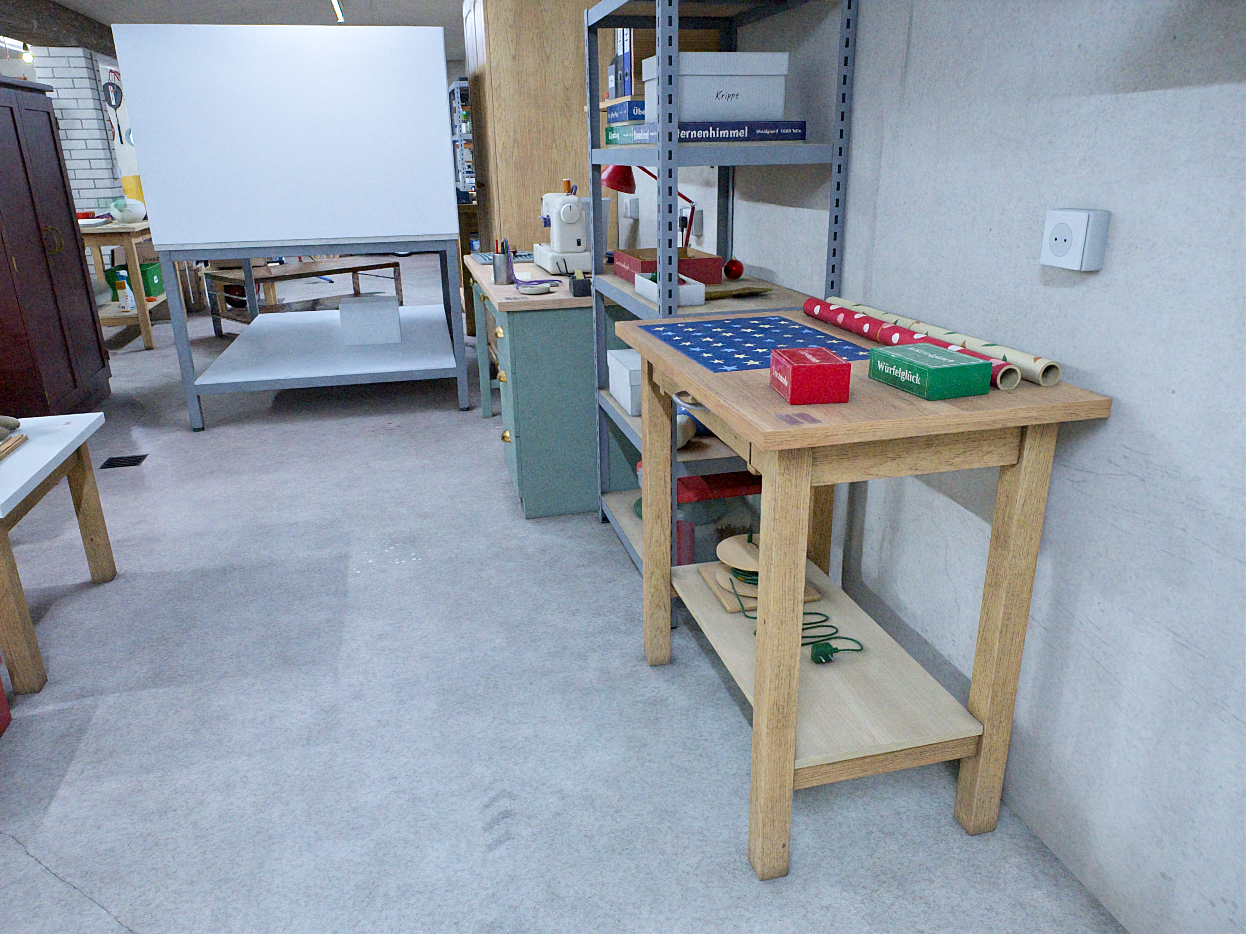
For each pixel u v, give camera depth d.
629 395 2.573
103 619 2.457
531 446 2.994
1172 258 1.220
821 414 1.268
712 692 2.075
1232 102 1.111
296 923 1.472
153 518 3.141
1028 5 1.441
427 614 2.451
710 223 3.000
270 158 3.805
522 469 3.013
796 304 2.168
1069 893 1.501
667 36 1.869
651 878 1.549
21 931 1.466
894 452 1.333
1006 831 1.639
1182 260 1.205
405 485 3.408
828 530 2.179
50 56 6.871
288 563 2.774
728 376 1.489
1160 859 1.346
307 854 1.617
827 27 2.091
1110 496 1.373
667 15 1.855
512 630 2.360
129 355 5.760
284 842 1.646
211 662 2.238
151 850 1.633
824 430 1.220
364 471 3.567
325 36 3.702
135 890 1.544
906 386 1.369
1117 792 1.420
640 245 3.894
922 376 1.329
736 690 2.081
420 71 3.823
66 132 7.057
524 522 3.047
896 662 1.746
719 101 2.060
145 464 3.698
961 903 1.486
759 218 2.592
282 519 3.111
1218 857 1.243
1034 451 1.380
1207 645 1.226
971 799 1.611
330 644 2.310
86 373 4.452
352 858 1.605
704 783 1.778
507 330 2.871
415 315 5.617
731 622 1.904
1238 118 1.106
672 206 1.988
